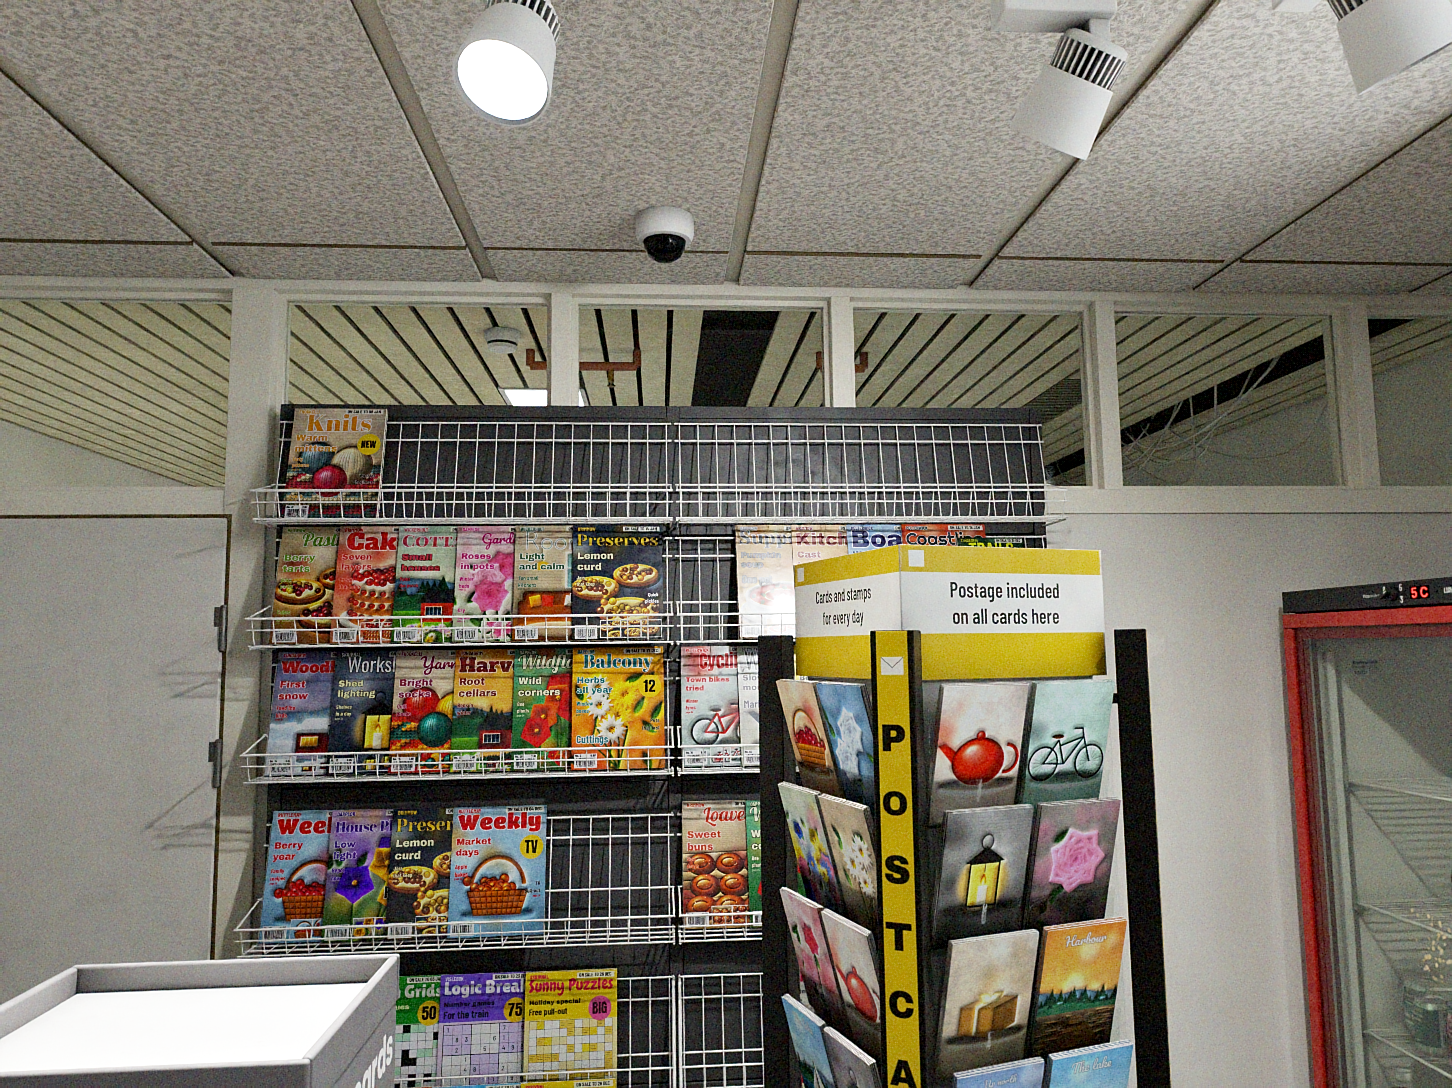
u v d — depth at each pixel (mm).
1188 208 2113
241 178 1929
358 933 2196
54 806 2267
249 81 1602
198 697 2314
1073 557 1153
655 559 2374
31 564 2317
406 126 1746
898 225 2186
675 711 2372
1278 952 2470
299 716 2264
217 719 2314
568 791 2339
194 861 2277
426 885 2238
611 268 2410
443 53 1533
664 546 2414
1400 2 1115
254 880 2309
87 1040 761
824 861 1177
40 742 2279
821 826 1160
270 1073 659
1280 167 1936
